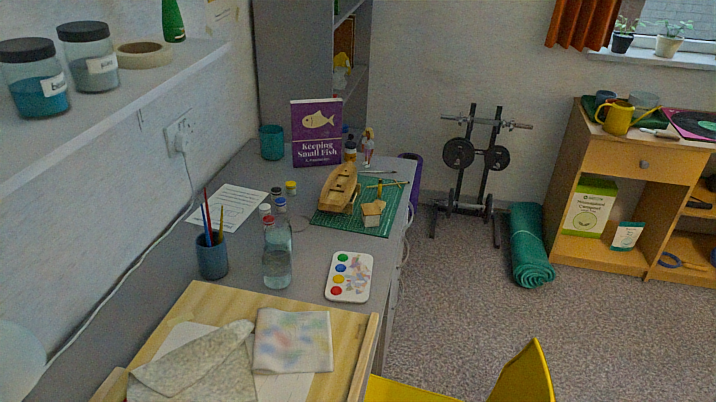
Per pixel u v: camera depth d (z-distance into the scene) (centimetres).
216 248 108.3
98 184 102.0
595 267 233.7
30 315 89.2
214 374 86.4
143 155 116.1
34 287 89.2
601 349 194.5
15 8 76.9
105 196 104.8
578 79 226.1
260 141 159.1
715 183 219.0
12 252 83.2
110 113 73.4
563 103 233.3
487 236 254.6
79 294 101.3
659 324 207.1
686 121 205.5
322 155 157.6
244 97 168.9
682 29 205.9
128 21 103.7
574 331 201.9
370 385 121.8
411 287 220.2
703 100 219.6
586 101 222.4
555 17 205.2
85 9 91.3
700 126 201.6
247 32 163.4
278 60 168.3
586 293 221.3
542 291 221.3
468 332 199.2
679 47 222.8
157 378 84.6
